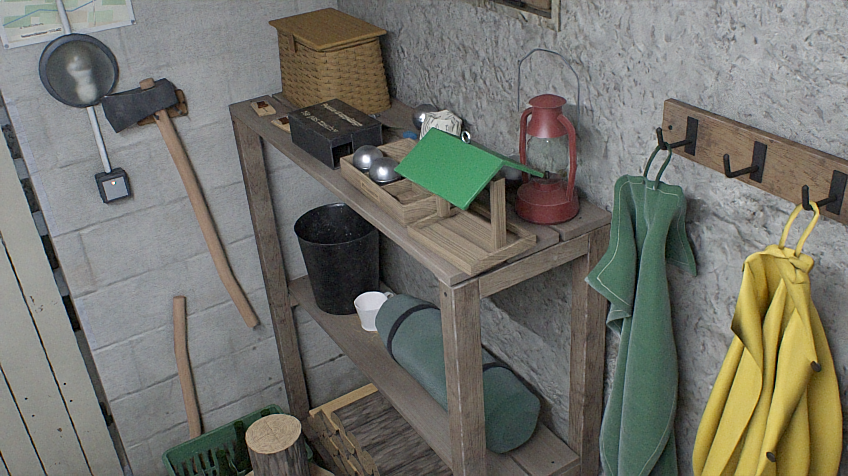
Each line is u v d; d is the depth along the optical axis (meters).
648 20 1.428
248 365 2.824
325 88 2.135
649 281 1.435
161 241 2.472
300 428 2.058
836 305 1.287
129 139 2.296
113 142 2.275
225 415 2.860
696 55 1.357
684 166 1.462
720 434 1.347
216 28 2.303
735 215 1.391
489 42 1.862
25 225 2.315
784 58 1.220
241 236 2.613
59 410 2.598
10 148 3.979
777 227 1.331
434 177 1.482
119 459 2.935
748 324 1.207
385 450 2.422
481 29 1.872
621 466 1.678
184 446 2.595
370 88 2.183
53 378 2.544
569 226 1.619
